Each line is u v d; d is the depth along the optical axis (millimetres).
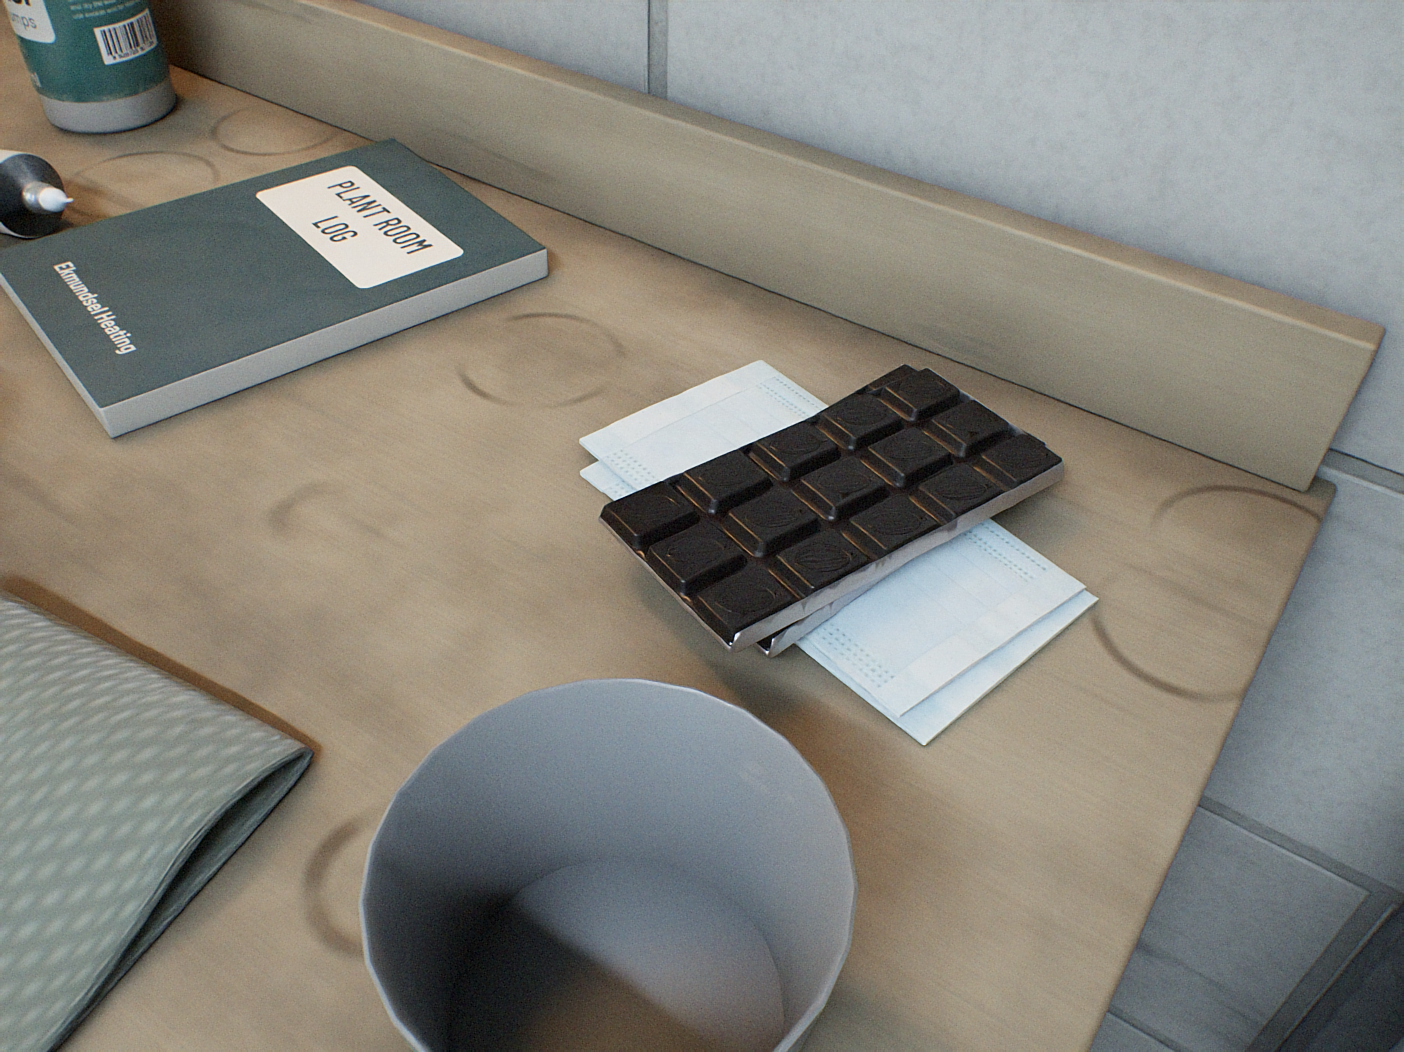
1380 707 525
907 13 472
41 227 574
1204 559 436
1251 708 566
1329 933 619
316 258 545
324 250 551
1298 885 613
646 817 323
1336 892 601
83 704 338
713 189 550
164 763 329
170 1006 302
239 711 359
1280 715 559
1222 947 673
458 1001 301
